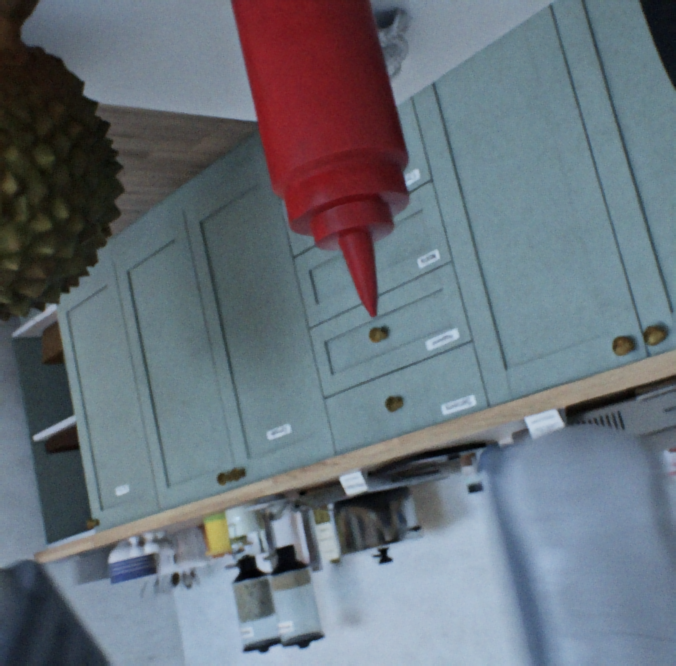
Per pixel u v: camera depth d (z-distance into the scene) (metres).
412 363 2.208
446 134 2.115
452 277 2.112
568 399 1.887
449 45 0.682
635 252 1.795
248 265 2.639
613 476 0.074
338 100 0.391
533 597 0.070
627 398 2.054
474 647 2.824
